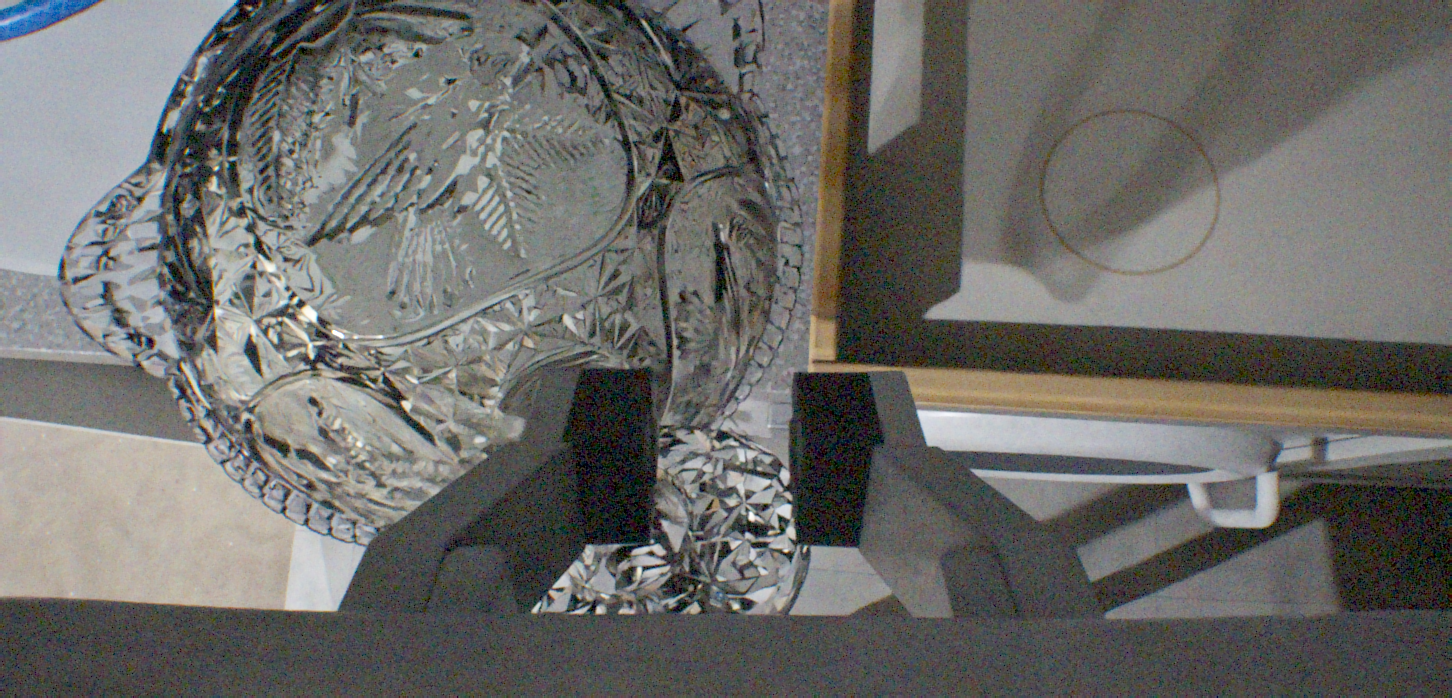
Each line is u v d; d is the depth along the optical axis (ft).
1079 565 0.265
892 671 0.204
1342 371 1.177
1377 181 1.219
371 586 0.256
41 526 4.587
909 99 1.311
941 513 0.291
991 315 1.239
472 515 0.281
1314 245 1.212
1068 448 2.054
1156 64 1.283
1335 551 3.927
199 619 0.217
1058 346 1.222
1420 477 3.356
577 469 0.327
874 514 0.331
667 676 0.202
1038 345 1.225
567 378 0.351
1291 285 1.205
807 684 0.201
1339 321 1.189
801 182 1.404
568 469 0.320
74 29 1.598
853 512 0.341
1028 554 0.269
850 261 1.274
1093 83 1.287
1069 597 0.255
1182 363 1.201
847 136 1.160
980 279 1.250
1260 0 1.286
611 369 0.361
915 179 1.287
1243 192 1.236
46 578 4.529
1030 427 2.043
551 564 0.331
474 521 0.279
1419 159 1.218
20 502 4.626
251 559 4.432
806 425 0.328
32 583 4.532
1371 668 0.203
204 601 4.417
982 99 1.299
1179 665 0.206
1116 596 3.996
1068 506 4.089
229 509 4.493
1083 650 0.211
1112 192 1.255
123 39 1.586
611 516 0.343
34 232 1.531
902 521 0.315
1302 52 1.265
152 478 4.568
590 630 0.216
